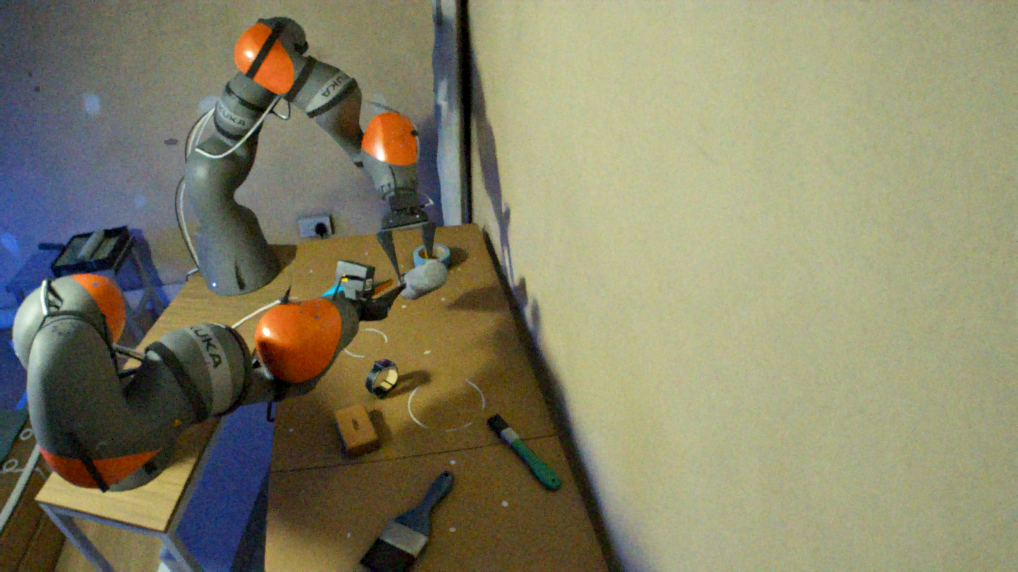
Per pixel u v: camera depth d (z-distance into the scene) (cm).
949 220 26.6
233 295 163.1
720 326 55.0
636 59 64.8
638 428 78.7
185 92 220.7
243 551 144.8
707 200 54.5
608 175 79.2
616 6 67.4
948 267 27.2
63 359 56.9
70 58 196.1
